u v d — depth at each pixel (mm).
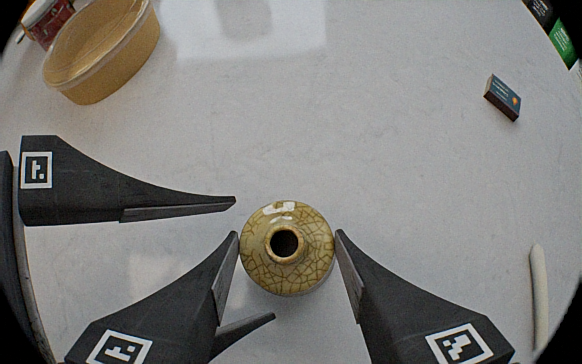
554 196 226
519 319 186
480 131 257
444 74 282
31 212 81
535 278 189
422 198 237
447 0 334
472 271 211
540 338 158
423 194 238
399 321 79
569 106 269
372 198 239
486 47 300
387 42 298
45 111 297
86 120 282
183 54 303
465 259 216
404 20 312
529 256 204
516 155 246
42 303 206
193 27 319
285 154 255
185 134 267
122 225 239
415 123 262
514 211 226
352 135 259
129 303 214
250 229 171
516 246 214
